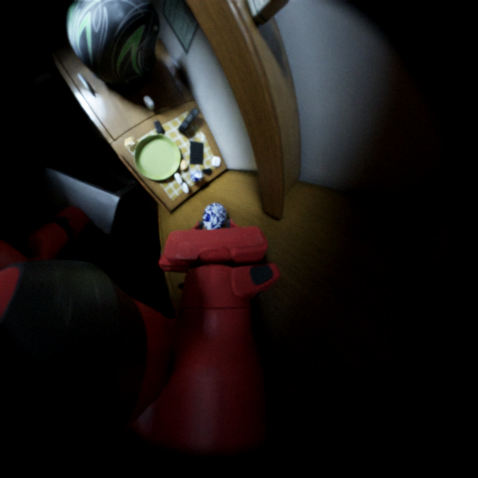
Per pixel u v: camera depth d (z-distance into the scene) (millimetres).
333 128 114
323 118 117
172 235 191
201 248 163
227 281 89
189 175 499
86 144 481
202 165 512
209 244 170
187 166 460
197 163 486
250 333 55
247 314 66
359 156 98
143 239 1191
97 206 309
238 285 85
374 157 72
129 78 145
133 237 1102
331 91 69
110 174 643
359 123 66
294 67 78
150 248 1296
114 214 369
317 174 218
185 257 145
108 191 340
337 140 122
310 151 195
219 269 100
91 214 300
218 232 193
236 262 149
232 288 83
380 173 72
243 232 187
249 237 173
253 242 162
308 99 112
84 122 387
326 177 198
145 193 1012
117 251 1023
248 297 85
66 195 208
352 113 66
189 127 392
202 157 485
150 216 1142
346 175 145
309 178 249
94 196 289
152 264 1411
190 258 144
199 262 163
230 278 93
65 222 178
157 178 402
